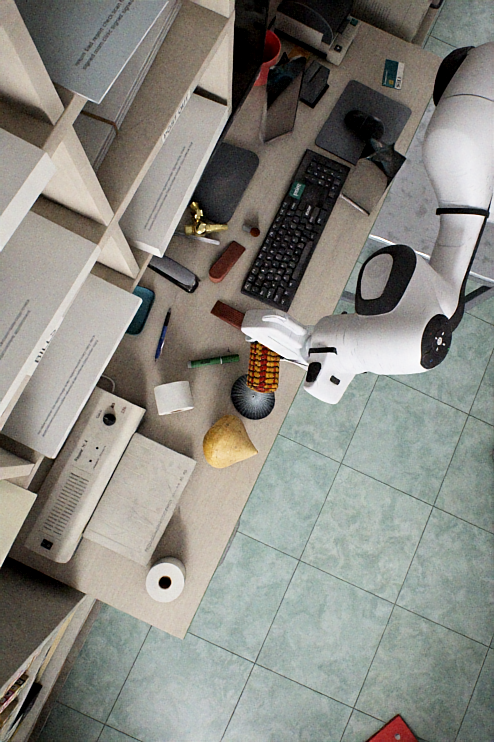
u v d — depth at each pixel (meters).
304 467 1.861
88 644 1.708
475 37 2.235
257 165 1.222
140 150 0.456
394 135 1.270
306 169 1.228
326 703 1.731
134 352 1.134
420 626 1.797
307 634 1.765
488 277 1.281
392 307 0.614
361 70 1.300
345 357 0.661
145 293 1.154
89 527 1.033
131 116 0.461
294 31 1.255
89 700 1.678
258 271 1.175
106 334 0.558
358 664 1.760
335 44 1.261
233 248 1.185
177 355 1.140
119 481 1.053
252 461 1.113
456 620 1.809
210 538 1.080
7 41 0.235
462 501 1.883
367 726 1.728
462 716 1.755
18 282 0.413
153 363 1.133
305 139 1.254
